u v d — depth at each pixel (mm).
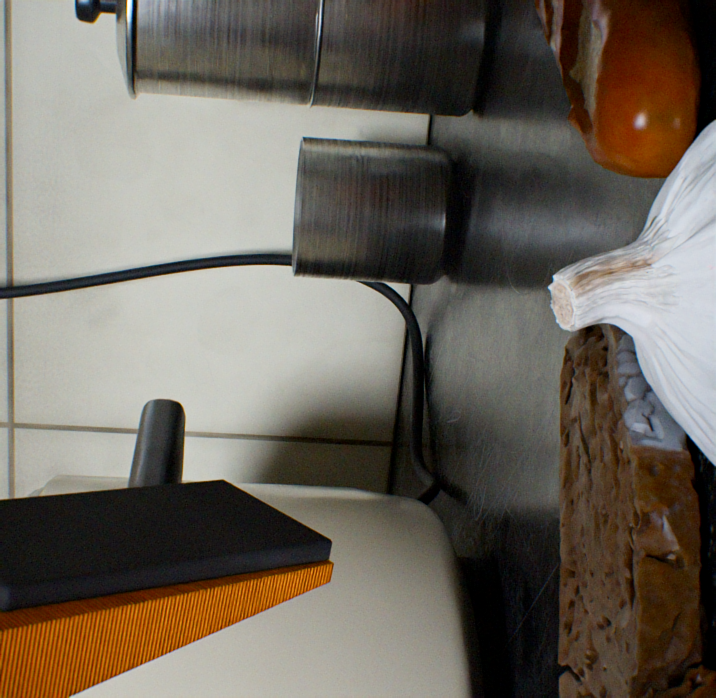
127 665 100
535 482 428
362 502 483
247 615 108
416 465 637
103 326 730
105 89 681
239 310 733
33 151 691
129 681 398
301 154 636
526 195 464
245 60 539
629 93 283
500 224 506
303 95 557
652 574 263
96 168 697
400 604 429
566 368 339
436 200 593
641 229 333
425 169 598
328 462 773
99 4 554
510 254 485
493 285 513
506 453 473
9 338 729
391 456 774
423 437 666
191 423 757
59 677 95
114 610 97
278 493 487
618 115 284
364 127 699
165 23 528
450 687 413
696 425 181
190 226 712
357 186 590
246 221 714
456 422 576
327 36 535
